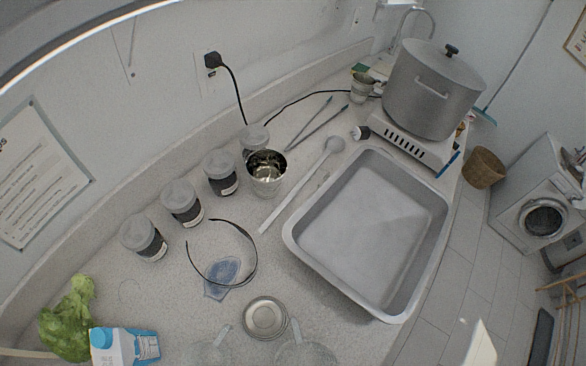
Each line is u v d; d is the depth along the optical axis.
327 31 0.698
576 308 0.949
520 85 1.279
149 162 0.418
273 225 0.485
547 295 1.247
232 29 0.413
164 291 0.372
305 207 0.445
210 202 0.496
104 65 0.249
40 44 0.058
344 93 0.808
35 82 0.165
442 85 0.453
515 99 1.377
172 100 0.406
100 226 0.366
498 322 1.144
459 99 0.462
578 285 1.066
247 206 0.503
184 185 0.403
